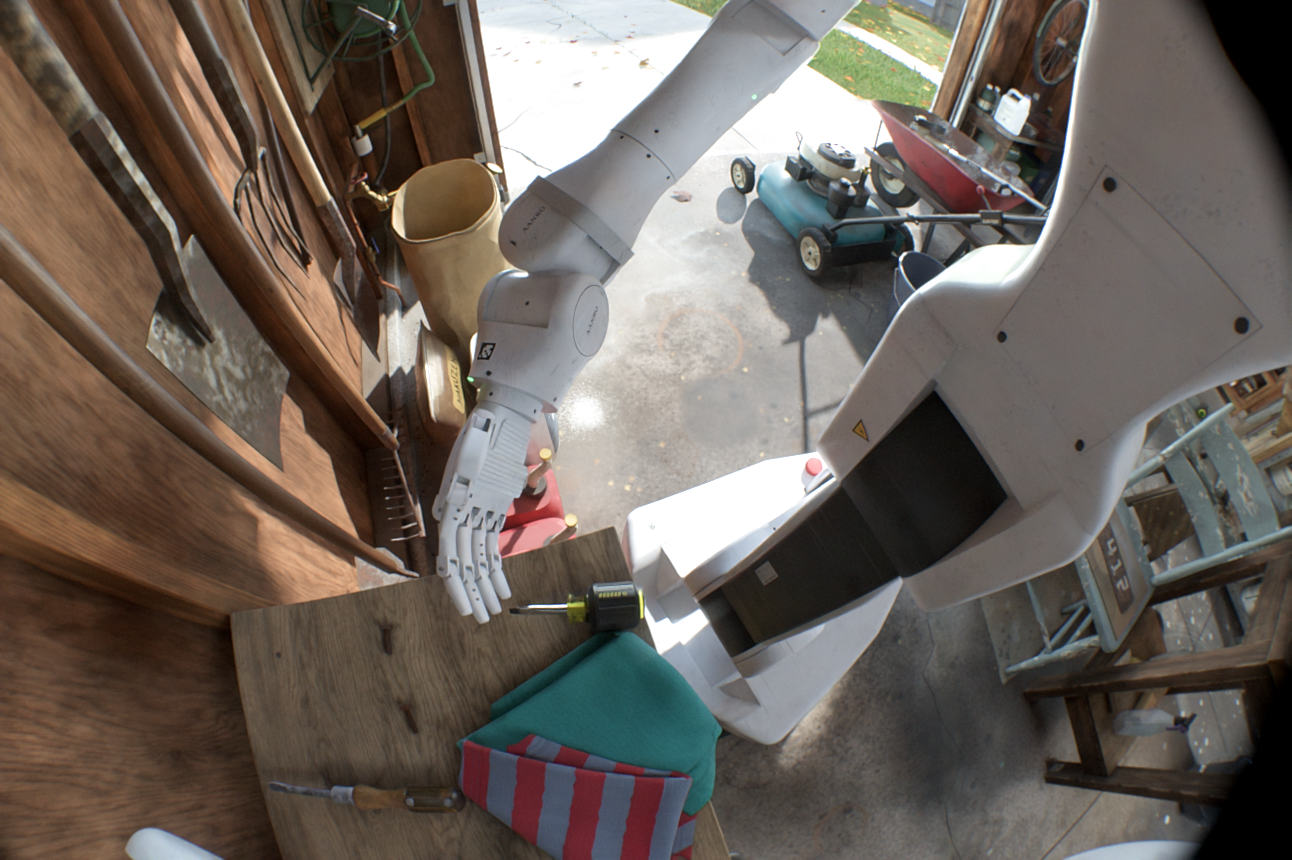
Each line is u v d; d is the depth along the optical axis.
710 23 0.321
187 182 0.484
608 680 0.365
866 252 1.664
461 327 1.218
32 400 0.221
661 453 1.380
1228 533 0.408
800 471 0.929
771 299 1.655
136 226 0.255
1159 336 0.084
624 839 0.283
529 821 0.291
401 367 1.510
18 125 0.163
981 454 0.269
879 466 0.327
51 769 0.125
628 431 1.418
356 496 1.147
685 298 1.663
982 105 1.695
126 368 0.246
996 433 0.208
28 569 0.182
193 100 0.507
